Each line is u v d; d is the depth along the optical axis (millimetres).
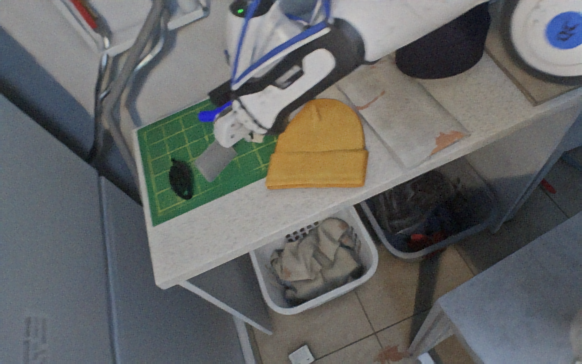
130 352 755
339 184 737
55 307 609
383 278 1515
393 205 1525
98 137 974
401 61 826
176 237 768
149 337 849
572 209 1495
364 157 744
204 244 746
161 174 860
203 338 1150
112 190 981
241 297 1243
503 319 622
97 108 919
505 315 624
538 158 1058
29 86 938
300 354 1409
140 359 778
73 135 1099
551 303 619
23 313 543
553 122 947
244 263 1532
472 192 1406
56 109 1014
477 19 729
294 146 798
